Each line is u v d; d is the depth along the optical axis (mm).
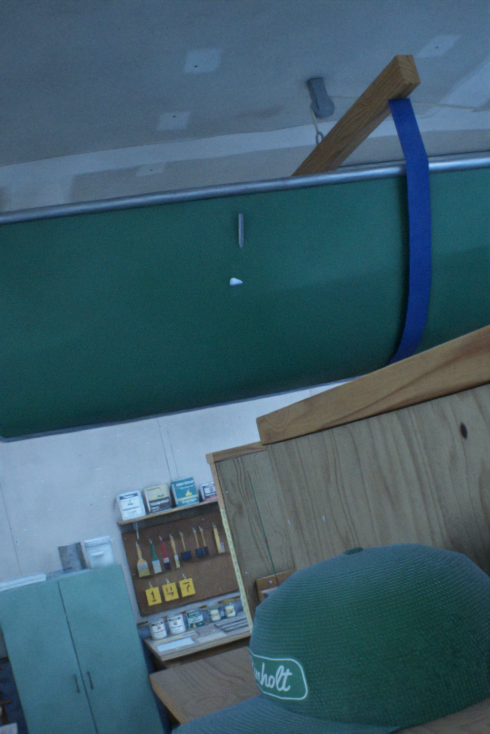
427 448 699
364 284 1699
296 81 2019
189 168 2453
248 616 3020
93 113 1916
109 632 5414
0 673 5565
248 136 2310
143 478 6129
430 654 520
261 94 2049
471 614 539
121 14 1515
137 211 1601
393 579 547
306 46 1839
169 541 6079
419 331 1783
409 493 746
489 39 2003
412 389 696
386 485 787
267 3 1607
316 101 2014
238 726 540
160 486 5968
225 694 697
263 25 1695
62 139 2014
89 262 1615
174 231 1615
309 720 528
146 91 1874
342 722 521
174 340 1675
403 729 511
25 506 5850
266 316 1685
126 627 5452
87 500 5985
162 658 5167
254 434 6426
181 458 6235
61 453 5988
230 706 600
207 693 713
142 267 1622
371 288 1705
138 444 6161
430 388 668
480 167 1666
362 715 514
